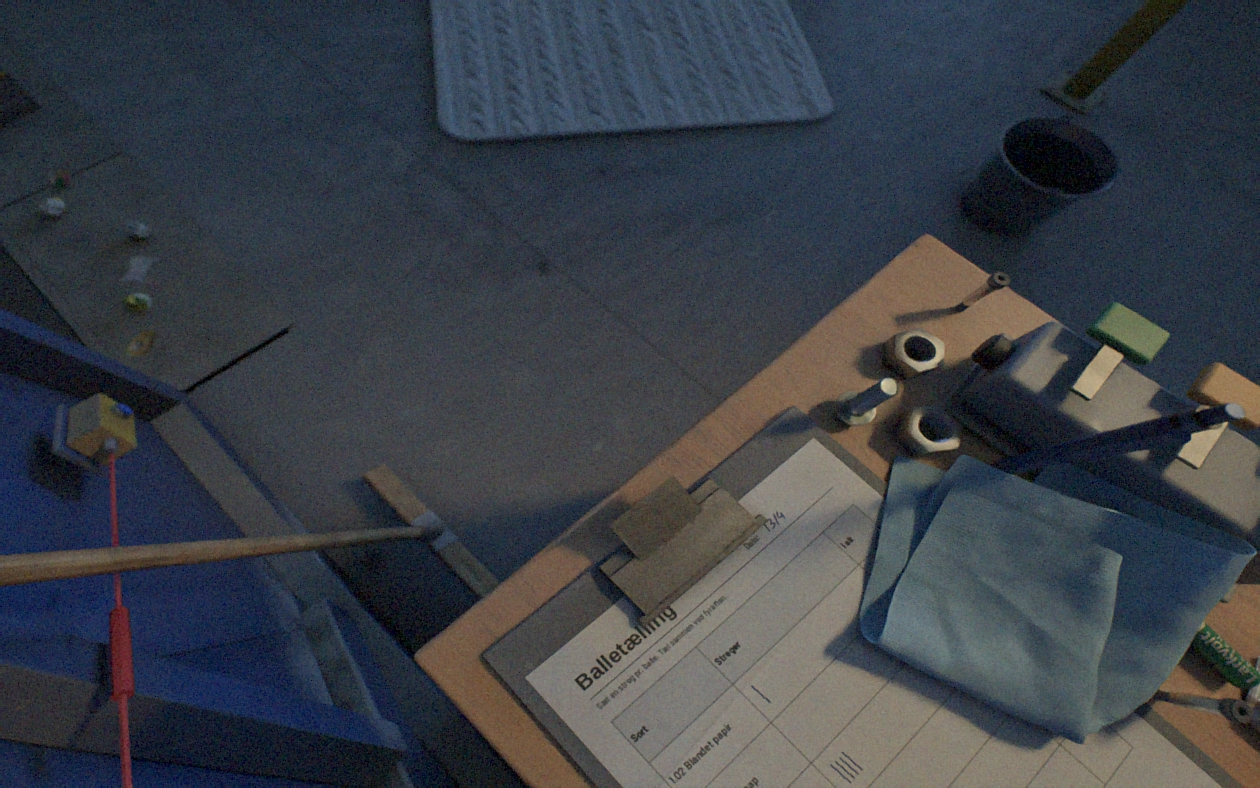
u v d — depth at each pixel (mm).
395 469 1272
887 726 272
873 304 369
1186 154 1780
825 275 1531
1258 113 1874
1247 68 1964
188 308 1395
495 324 1425
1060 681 260
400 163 1611
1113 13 2043
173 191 1537
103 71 1696
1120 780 267
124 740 420
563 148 1661
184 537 941
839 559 301
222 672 736
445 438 1305
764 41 1864
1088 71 1769
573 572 296
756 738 267
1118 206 1681
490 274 1481
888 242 1585
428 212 1549
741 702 273
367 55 1774
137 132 1611
